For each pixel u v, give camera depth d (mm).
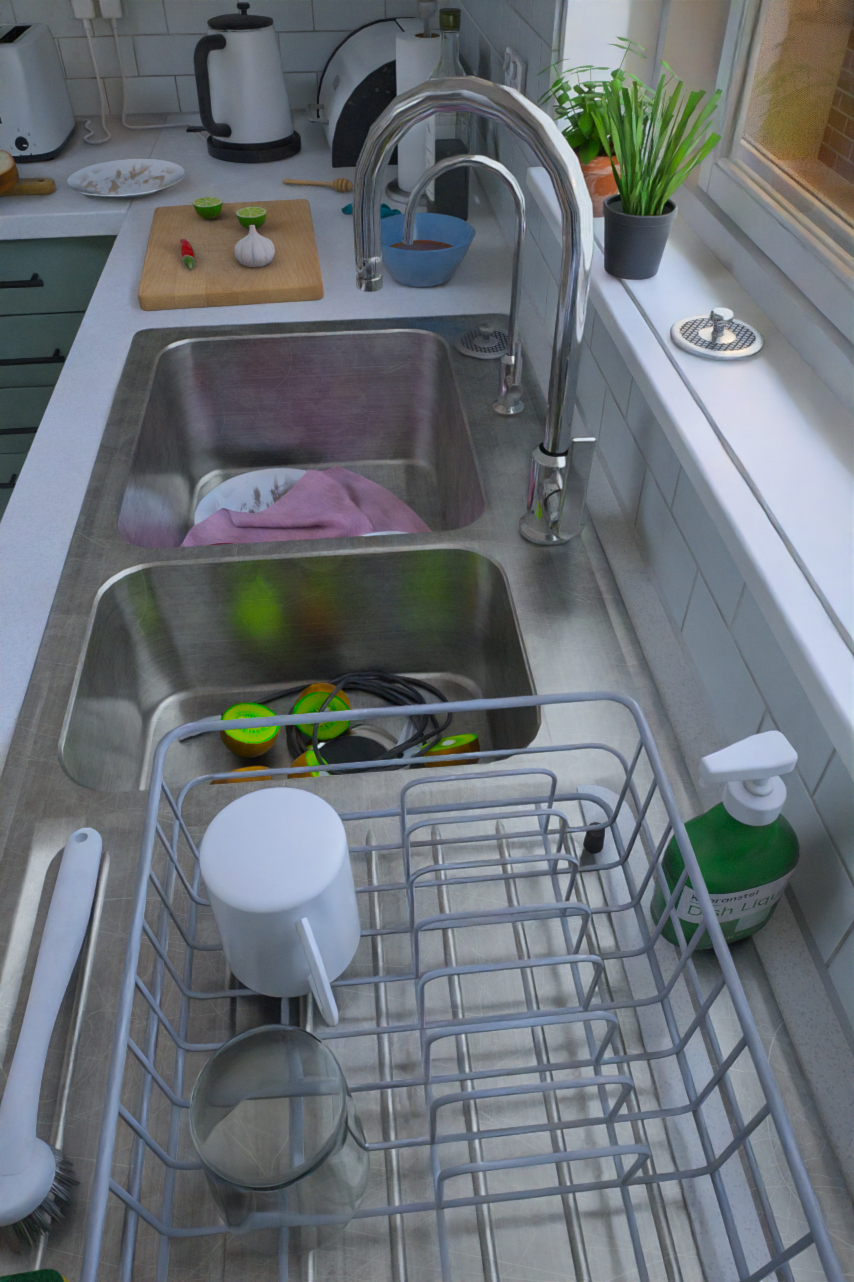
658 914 558
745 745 465
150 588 845
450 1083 509
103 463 947
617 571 830
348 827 633
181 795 560
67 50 1846
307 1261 444
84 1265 342
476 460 961
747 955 556
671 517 768
